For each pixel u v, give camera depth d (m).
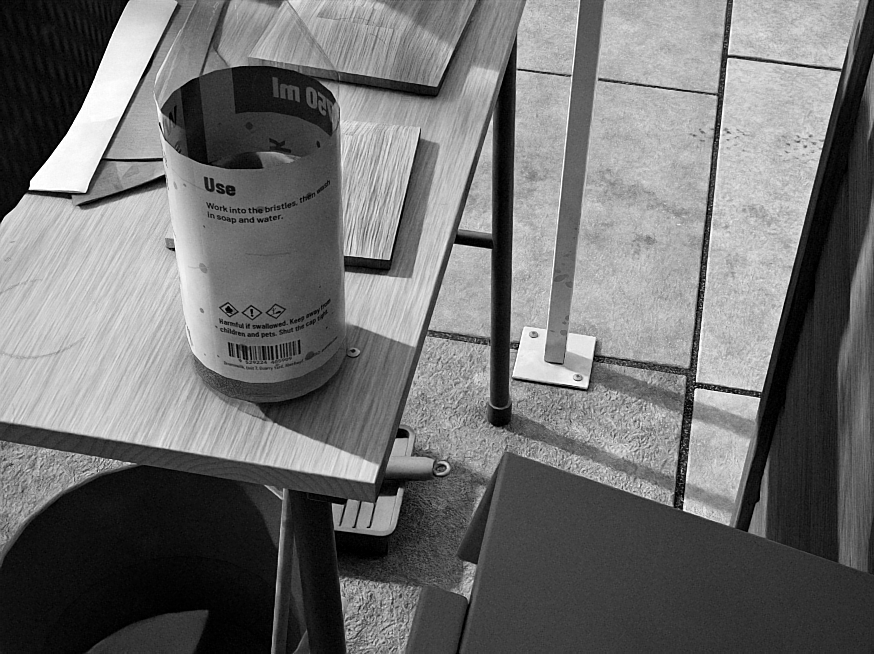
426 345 1.765
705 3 2.364
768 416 1.224
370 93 0.885
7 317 0.734
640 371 1.740
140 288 0.752
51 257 0.768
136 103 0.866
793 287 1.140
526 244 1.908
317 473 0.663
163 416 0.686
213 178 0.599
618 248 1.906
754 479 1.278
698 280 1.864
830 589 0.446
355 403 0.695
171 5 0.944
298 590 1.319
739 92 2.177
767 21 2.326
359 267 0.767
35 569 1.289
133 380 0.703
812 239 1.092
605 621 0.415
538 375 1.724
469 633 0.400
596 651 0.407
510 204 1.460
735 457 1.643
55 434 0.680
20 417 0.684
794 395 1.129
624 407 1.696
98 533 1.339
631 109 2.139
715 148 2.077
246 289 0.638
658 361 1.753
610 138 2.085
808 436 1.024
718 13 2.342
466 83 0.895
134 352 0.717
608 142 2.077
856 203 0.951
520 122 2.109
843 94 1.007
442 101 0.880
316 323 0.666
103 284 0.753
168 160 0.613
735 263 1.889
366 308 0.744
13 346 0.718
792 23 2.323
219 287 0.640
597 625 0.413
